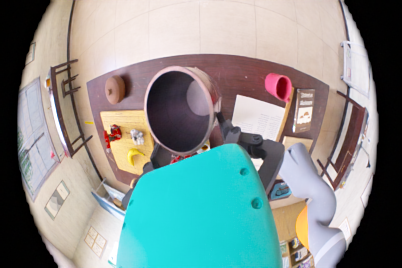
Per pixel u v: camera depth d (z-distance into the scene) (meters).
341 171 0.571
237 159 0.065
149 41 1.031
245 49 0.953
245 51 0.961
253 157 0.094
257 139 0.086
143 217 0.051
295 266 0.659
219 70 0.425
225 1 0.771
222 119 0.122
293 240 1.218
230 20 0.855
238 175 0.055
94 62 1.165
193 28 0.941
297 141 0.470
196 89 0.241
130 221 0.051
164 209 0.052
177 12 0.878
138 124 0.560
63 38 0.694
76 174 1.567
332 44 0.493
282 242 1.226
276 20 0.733
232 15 0.828
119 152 0.684
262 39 0.870
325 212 0.156
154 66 0.449
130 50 1.084
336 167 0.893
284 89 0.358
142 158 0.658
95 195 1.829
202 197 0.051
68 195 1.144
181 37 0.992
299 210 1.590
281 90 0.379
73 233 0.842
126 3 0.807
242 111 0.470
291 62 0.880
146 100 0.130
